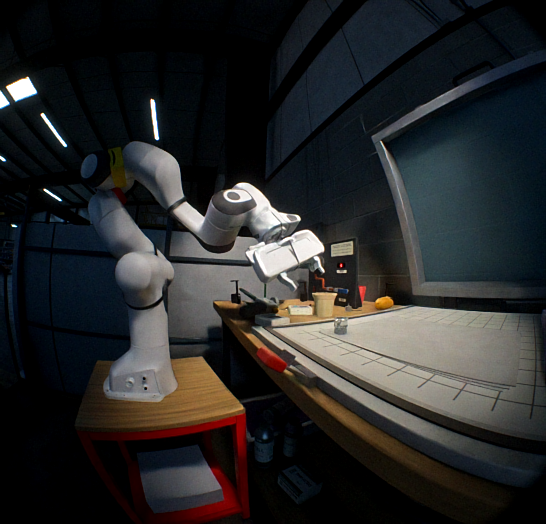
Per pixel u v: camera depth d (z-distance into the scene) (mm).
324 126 1718
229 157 3069
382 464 105
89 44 1866
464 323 392
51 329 826
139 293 404
